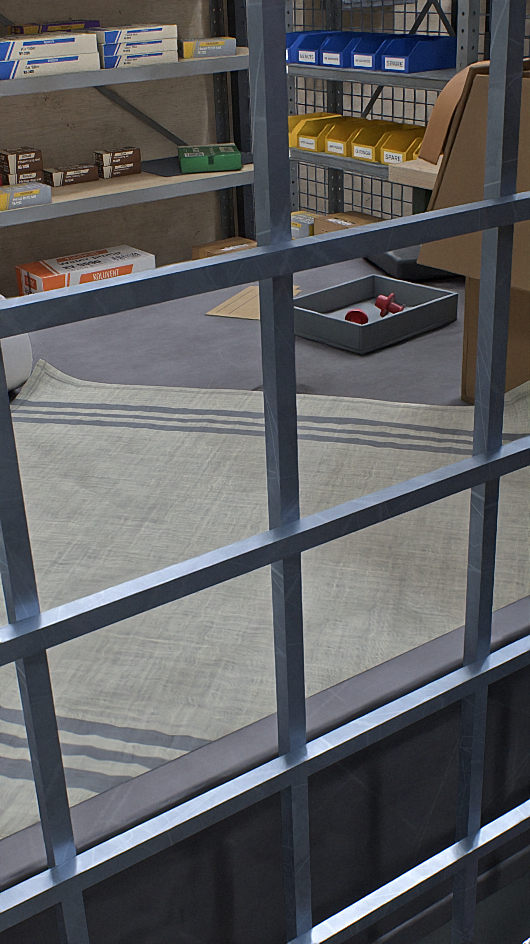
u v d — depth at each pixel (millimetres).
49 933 260
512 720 340
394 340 839
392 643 480
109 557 558
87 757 419
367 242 181
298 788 223
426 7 3135
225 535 574
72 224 3909
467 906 275
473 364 713
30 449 683
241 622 499
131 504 610
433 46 2901
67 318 155
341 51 3173
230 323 901
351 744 222
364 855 320
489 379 215
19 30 3451
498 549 549
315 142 3266
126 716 441
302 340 855
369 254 182
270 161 170
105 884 265
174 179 3624
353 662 468
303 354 826
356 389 757
